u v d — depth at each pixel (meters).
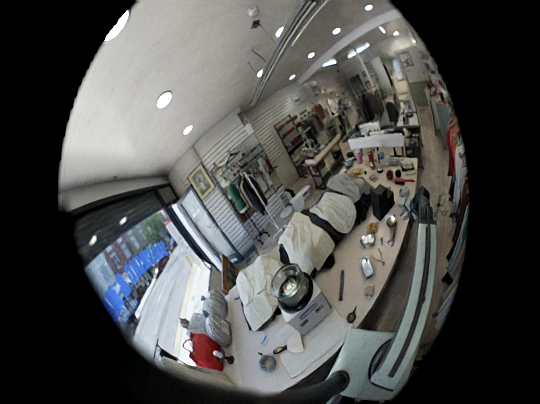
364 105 2.713
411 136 1.567
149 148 1.390
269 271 1.083
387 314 0.655
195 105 1.645
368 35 1.398
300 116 4.627
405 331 0.083
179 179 3.006
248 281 1.104
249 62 1.583
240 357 0.681
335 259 0.885
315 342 0.534
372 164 1.160
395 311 0.590
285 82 3.735
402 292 0.642
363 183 0.900
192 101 1.492
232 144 3.295
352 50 2.799
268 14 0.731
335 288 0.721
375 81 2.315
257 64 1.775
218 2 0.363
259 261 1.204
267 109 4.206
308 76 3.733
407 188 0.629
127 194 1.156
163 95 0.902
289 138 4.620
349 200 0.965
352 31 1.297
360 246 0.787
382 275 0.515
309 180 4.217
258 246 3.418
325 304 0.591
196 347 0.658
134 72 0.370
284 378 0.434
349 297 0.604
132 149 1.011
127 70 0.287
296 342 0.589
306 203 3.382
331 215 1.022
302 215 1.289
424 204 0.215
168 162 2.417
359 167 1.420
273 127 4.386
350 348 0.247
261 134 4.298
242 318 1.002
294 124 4.527
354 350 0.230
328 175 3.102
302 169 4.952
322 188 3.260
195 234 3.328
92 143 0.284
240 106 3.249
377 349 0.165
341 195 1.041
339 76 4.976
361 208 0.941
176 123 1.598
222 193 3.400
